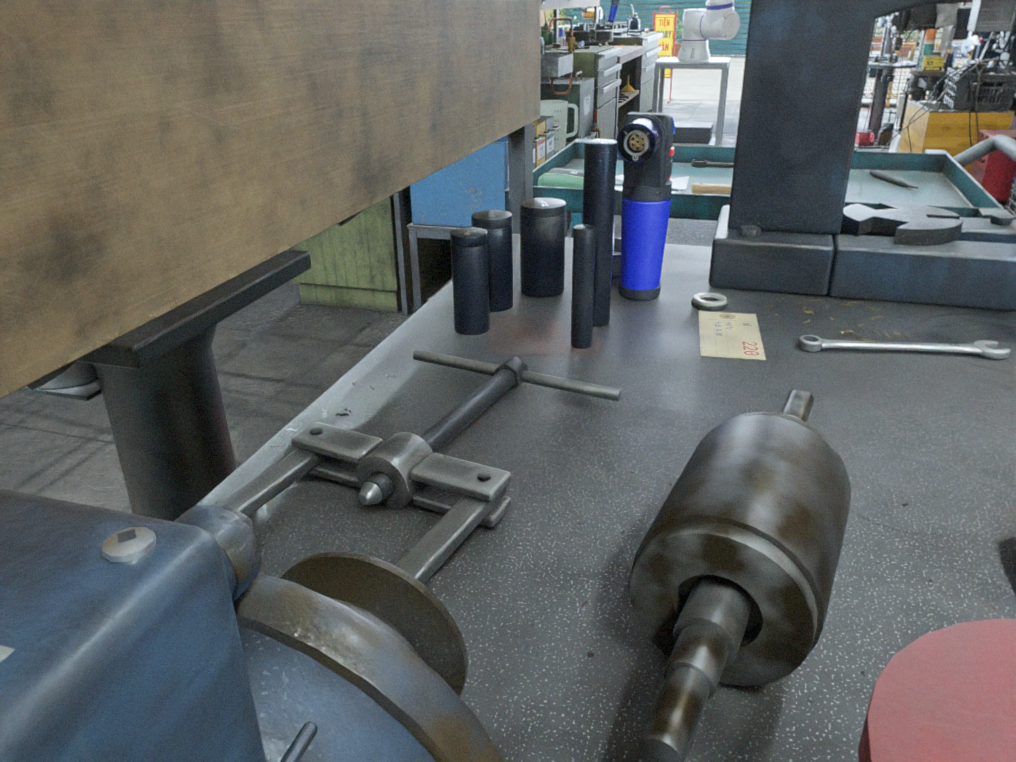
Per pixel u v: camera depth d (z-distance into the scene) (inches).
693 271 29.58
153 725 3.47
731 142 252.02
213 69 15.77
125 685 3.27
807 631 10.71
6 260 11.87
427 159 26.38
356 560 8.49
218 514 5.94
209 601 3.75
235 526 5.93
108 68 13.27
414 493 16.02
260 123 17.44
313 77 19.25
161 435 33.71
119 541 3.58
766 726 11.20
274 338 112.54
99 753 3.17
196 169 15.63
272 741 5.32
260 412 92.34
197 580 3.65
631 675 12.08
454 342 23.89
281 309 123.08
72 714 3.01
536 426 19.13
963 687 7.95
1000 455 17.58
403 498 15.86
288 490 16.82
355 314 120.56
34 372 12.57
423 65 25.22
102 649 3.16
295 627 6.04
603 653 12.50
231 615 3.97
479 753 6.28
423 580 13.35
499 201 108.17
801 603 10.58
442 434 17.42
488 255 25.28
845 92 25.22
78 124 12.82
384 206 113.48
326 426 17.32
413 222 113.34
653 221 25.69
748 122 26.43
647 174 25.01
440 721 6.10
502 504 15.58
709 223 164.52
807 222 27.20
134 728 3.35
